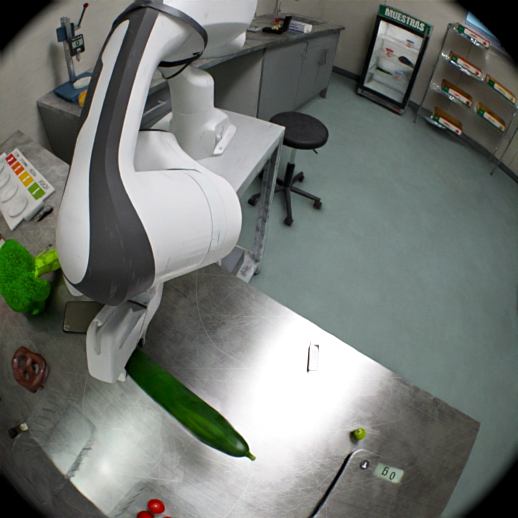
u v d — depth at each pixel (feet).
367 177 7.126
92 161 0.556
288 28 5.533
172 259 0.733
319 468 1.302
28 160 2.442
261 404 1.491
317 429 1.427
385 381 1.587
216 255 0.915
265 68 5.346
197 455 1.306
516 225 7.181
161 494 1.152
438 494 1.139
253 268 4.885
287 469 1.296
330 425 1.441
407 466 1.237
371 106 9.620
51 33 2.617
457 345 4.824
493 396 4.182
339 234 6.011
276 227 5.962
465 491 3.103
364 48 9.556
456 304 5.332
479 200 7.453
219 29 0.656
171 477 1.218
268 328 1.731
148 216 0.643
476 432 1.357
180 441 1.338
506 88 6.324
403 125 9.171
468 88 7.889
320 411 1.484
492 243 6.484
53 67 3.138
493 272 5.920
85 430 1.279
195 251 0.799
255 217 6.057
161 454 1.284
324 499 1.195
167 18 0.527
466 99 7.439
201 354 1.614
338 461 1.324
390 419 1.457
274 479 1.262
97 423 1.317
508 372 4.455
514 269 6.081
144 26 0.500
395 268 5.684
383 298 5.293
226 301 1.801
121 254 0.584
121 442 1.284
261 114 6.401
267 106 6.410
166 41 0.558
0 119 2.807
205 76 2.059
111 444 1.266
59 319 1.613
